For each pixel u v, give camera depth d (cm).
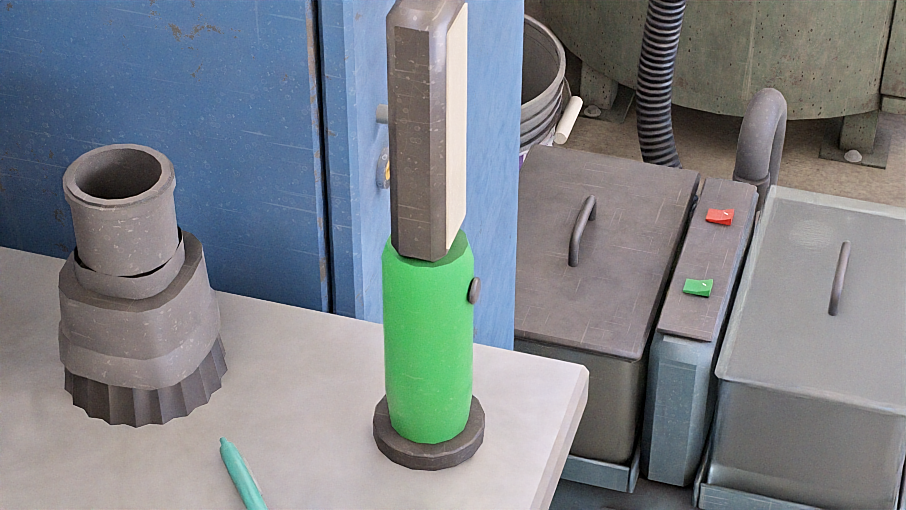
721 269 180.9
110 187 94.8
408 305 88.3
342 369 100.4
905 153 271.4
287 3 95.9
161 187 90.9
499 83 133.1
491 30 127.4
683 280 179.5
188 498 92.8
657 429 179.0
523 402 98.4
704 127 276.5
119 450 95.4
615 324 176.4
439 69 79.9
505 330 153.0
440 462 94.0
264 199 104.9
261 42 98.0
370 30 99.4
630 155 270.7
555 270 182.9
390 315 89.8
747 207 188.9
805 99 260.3
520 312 177.8
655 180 194.9
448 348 90.2
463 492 93.2
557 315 177.5
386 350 91.7
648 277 182.1
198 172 105.1
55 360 100.9
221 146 103.4
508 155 140.9
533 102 233.4
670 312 175.7
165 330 93.8
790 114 261.8
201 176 105.3
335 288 107.9
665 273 182.8
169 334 94.2
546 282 181.4
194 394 97.6
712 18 254.3
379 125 104.6
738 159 199.9
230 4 97.1
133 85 102.6
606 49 268.4
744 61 257.1
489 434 96.5
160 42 100.1
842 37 254.3
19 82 105.0
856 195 263.1
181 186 106.2
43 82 104.4
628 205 191.4
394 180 84.4
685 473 181.7
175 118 103.1
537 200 192.1
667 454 180.7
